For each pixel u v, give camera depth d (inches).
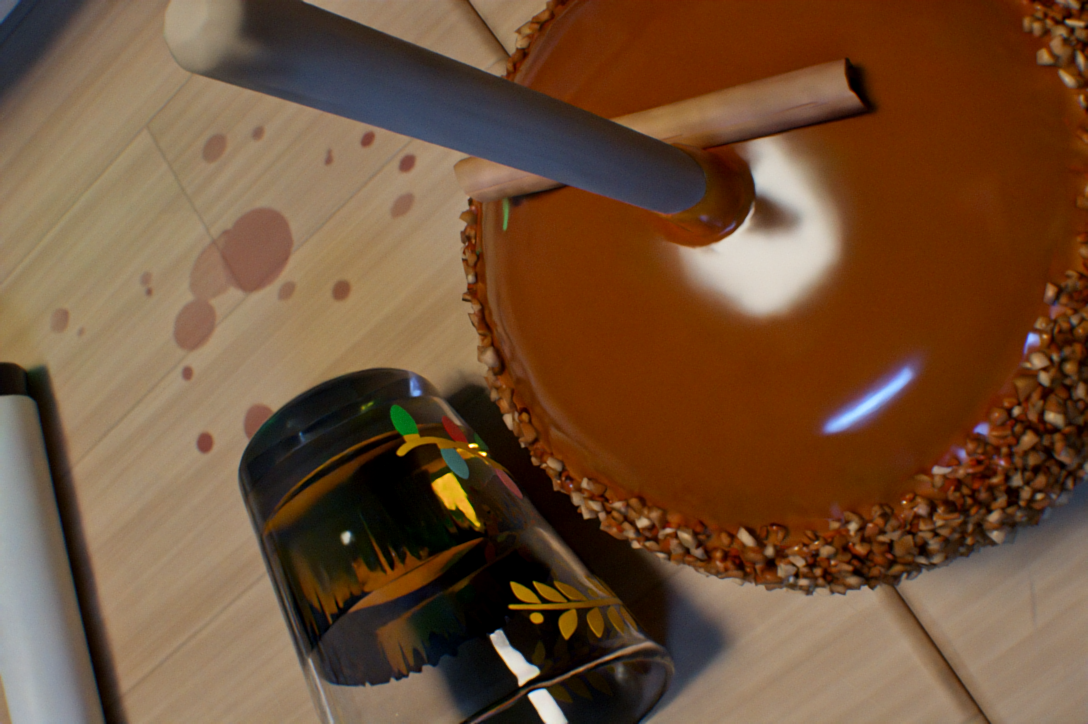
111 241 11.25
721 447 6.10
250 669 10.47
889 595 8.48
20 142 11.77
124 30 11.30
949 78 5.74
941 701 8.27
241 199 10.68
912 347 5.75
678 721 8.99
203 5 3.41
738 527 6.34
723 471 6.14
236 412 10.62
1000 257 5.68
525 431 6.77
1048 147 5.71
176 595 10.81
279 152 10.54
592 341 6.25
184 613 10.77
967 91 5.72
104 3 11.42
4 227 11.81
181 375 10.87
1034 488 6.21
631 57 6.20
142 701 10.93
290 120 10.51
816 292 5.80
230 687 10.55
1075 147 5.72
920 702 8.32
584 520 9.33
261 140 10.62
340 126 10.31
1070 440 6.13
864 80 5.78
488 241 6.75
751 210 5.89
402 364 9.99
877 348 5.78
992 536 6.41
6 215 11.80
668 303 6.05
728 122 5.82
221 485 10.65
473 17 9.92
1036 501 6.51
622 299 6.15
